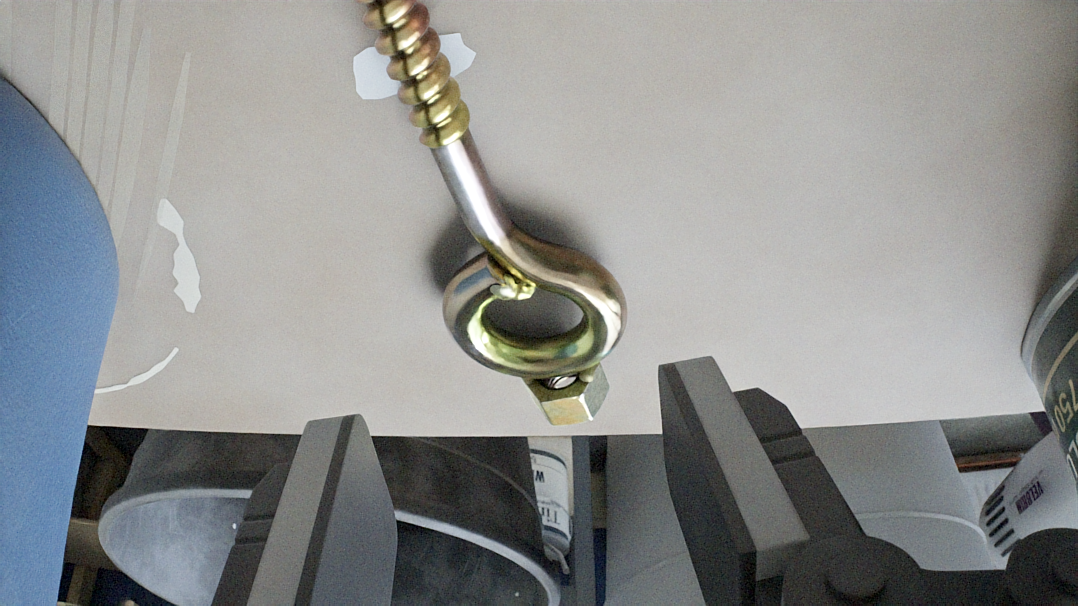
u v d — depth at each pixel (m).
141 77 0.138
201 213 0.168
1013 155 0.152
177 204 0.166
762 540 0.063
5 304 0.120
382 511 0.098
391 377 0.218
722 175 0.160
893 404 0.231
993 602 0.055
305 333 0.202
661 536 0.369
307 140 0.153
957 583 0.058
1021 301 0.192
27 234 0.130
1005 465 1.915
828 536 0.067
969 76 0.137
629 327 0.200
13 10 0.123
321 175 0.160
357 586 0.080
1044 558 0.052
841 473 0.340
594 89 0.144
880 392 0.226
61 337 0.139
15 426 0.117
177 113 0.146
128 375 0.220
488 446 0.398
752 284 0.187
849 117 0.147
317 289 0.188
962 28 0.129
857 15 0.129
